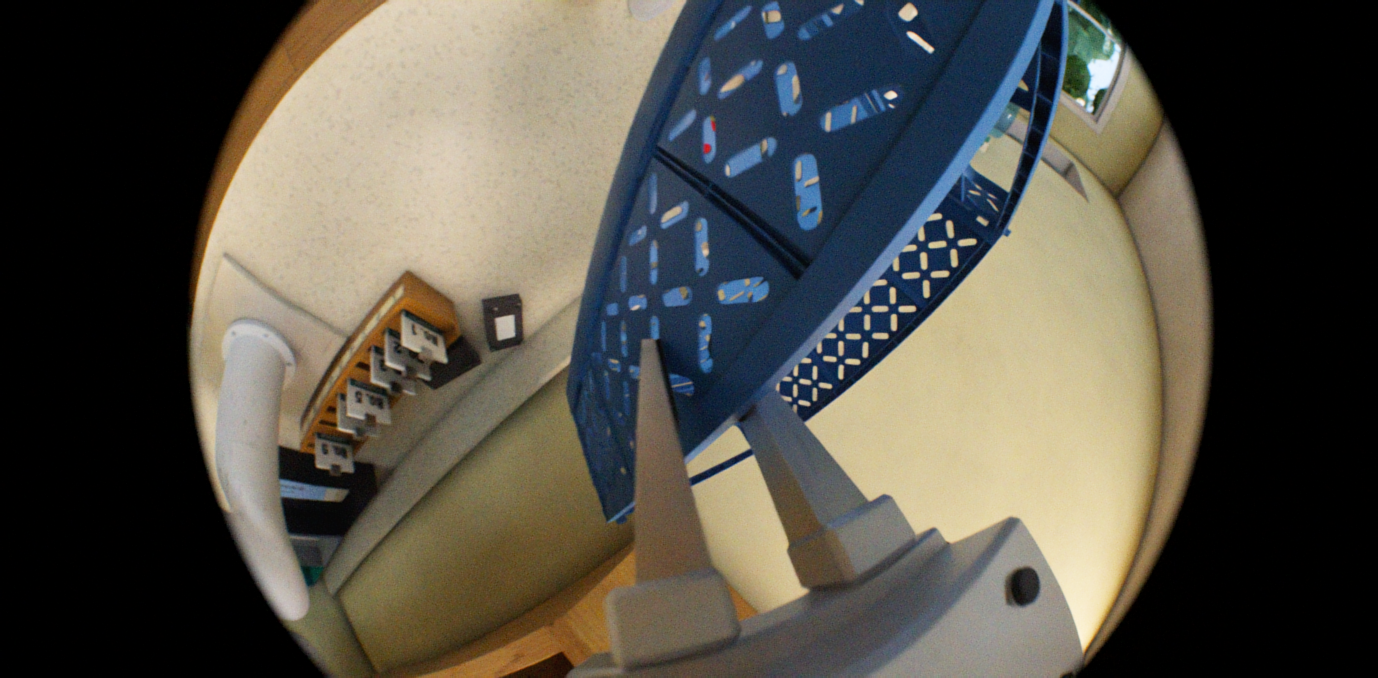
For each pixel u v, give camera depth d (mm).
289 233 89
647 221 96
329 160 97
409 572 281
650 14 212
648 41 241
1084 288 395
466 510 354
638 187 105
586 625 99
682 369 81
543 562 316
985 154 703
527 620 154
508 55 165
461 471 388
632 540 331
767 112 51
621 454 130
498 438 415
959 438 332
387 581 257
